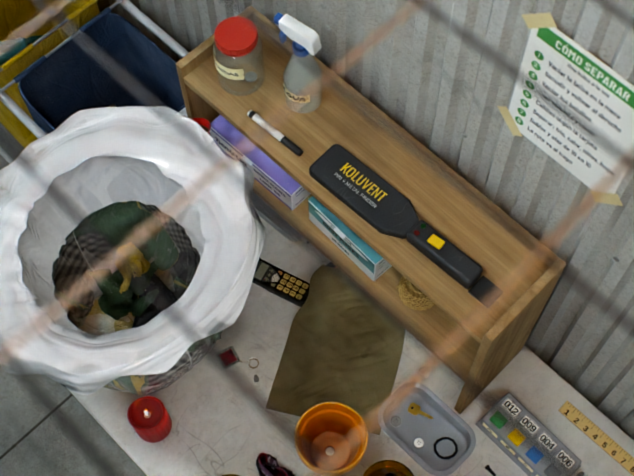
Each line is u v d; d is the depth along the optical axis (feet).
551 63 4.635
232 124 6.193
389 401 1.024
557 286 6.142
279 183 6.517
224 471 6.568
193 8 7.573
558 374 7.063
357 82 6.318
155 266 6.813
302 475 6.554
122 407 6.765
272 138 6.094
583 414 6.704
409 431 6.667
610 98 4.474
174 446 6.644
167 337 5.380
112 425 6.709
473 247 5.761
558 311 6.376
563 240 5.790
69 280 6.851
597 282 5.792
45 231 6.254
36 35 9.600
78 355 5.411
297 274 7.196
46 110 8.308
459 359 6.217
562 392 6.789
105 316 7.057
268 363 6.901
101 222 6.683
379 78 6.153
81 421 9.192
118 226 6.802
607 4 1.242
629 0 4.013
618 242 5.345
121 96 8.989
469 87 5.433
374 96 6.372
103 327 7.019
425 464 6.449
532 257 1.093
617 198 4.975
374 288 6.434
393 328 6.964
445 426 6.680
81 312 6.963
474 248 5.758
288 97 6.066
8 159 9.892
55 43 8.037
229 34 5.873
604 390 6.743
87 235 6.708
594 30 4.246
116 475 1.010
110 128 6.086
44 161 6.047
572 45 4.423
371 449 6.628
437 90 5.718
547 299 6.057
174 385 6.834
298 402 6.769
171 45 7.876
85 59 8.226
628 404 6.603
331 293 7.119
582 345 6.512
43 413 9.226
